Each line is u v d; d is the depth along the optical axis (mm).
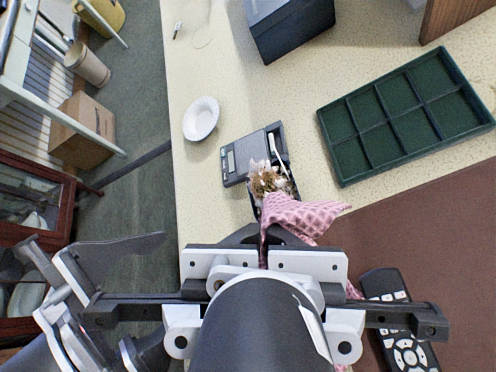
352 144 398
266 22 456
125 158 1862
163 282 1385
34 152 1824
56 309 197
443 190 334
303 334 79
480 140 336
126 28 2454
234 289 96
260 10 459
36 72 2045
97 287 200
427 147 344
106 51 2476
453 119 352
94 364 194
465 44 381
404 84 394
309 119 450
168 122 1792
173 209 1521
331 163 407
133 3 2545
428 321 115
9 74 1311
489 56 364
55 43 2191
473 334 284
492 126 324
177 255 1403
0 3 1404
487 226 306
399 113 376
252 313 82
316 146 428
